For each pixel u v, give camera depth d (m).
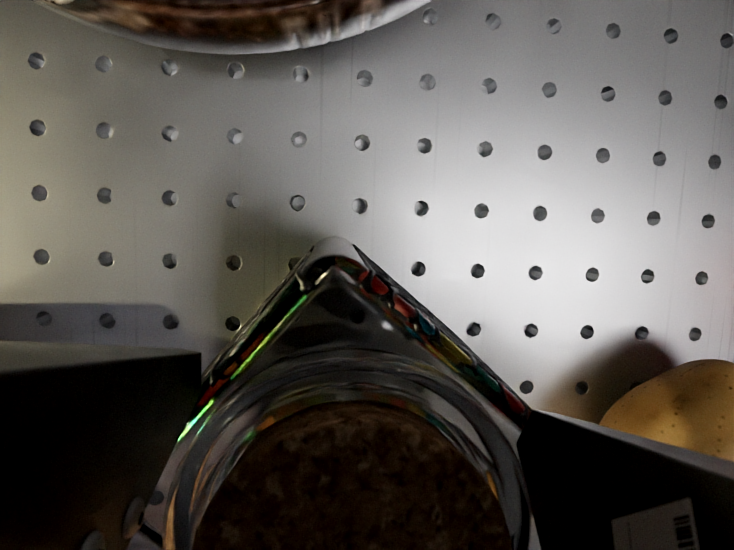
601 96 0.217
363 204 0.227
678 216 0.226
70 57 0.200
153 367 0.080
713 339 0.234
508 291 0.225
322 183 0.213
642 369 0.234
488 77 0.213
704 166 0.224
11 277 0.209
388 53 0.209
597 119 0.218
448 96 0.213
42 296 0.211
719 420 0.180
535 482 0.103
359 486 0.087
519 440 0.115
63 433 0.055
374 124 0.212
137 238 0.211
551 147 0.218
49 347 0.067
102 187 0.207
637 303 0.230
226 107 0.207
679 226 0.227
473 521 0.089
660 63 0.217
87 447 0.061
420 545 0.089
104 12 0.131
